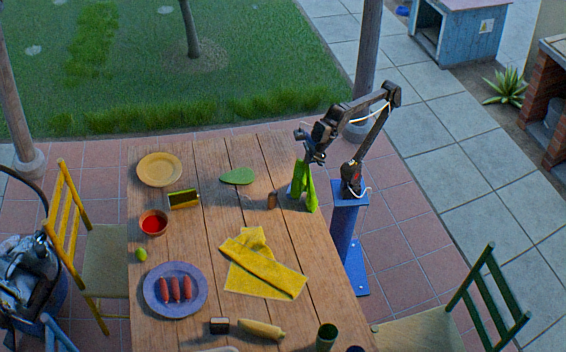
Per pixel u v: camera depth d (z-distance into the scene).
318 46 4.568
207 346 1.206
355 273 2.212
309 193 1.751
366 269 2.243
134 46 4.519
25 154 2.733
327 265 1.516
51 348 1.035
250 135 2.223
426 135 3.286
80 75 3.952
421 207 2.631
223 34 4.780
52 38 4.599
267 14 5.211
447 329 1.415
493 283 1.984
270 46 4.534
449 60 4.075
